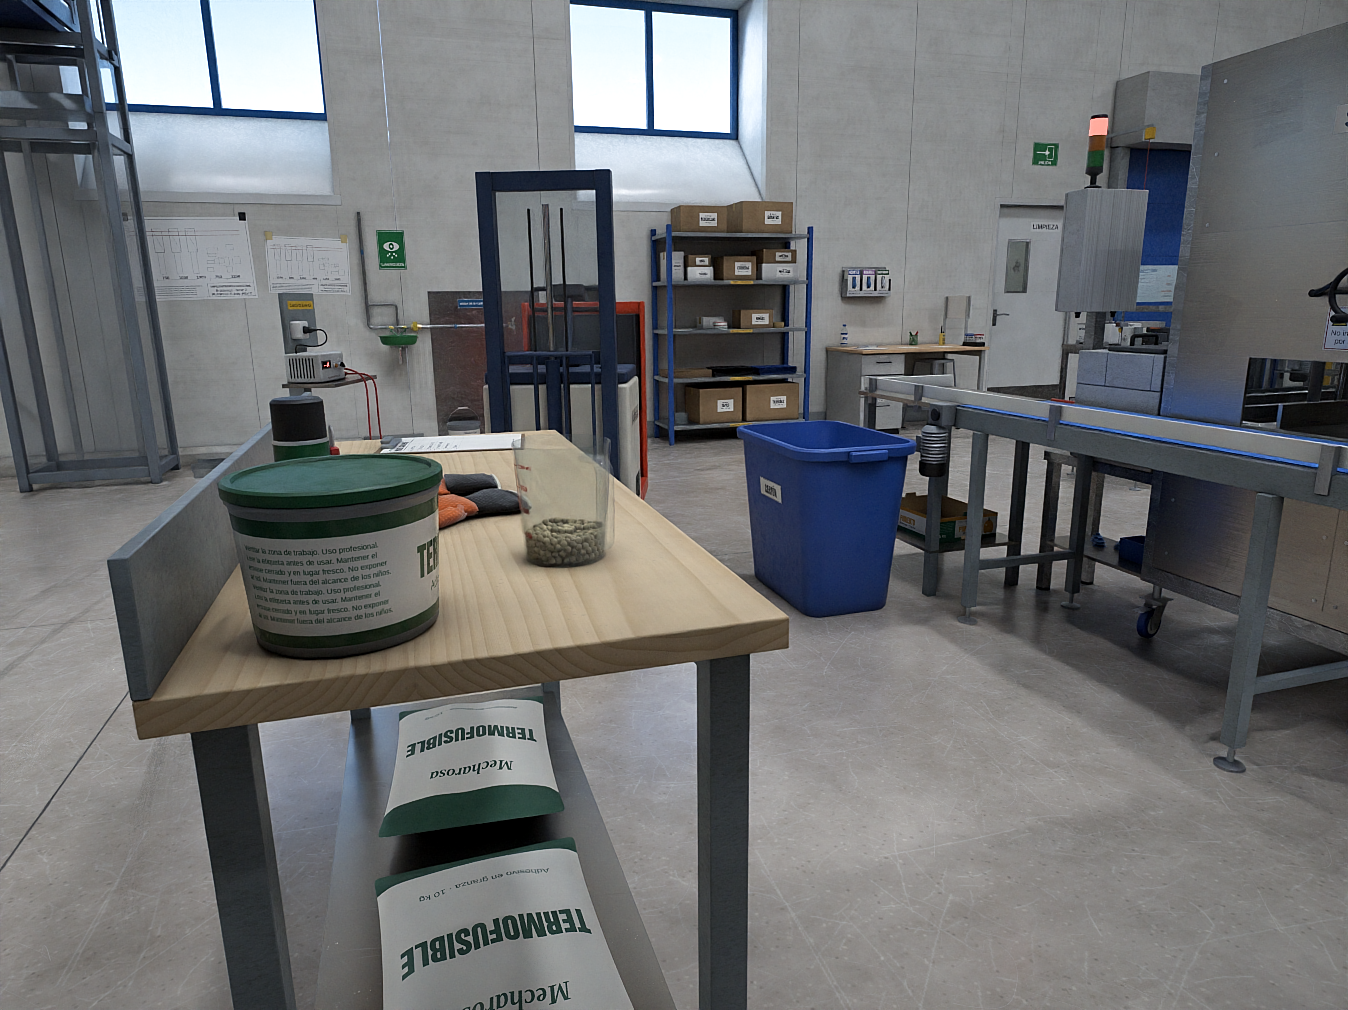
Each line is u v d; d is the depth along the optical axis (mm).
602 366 3939
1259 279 2466
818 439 3707
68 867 1814
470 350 6990
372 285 6666
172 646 746
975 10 7666
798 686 2625
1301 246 2343
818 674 2708
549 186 3782
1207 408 2660
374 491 724
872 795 2039
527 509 1000
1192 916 1626
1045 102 8075
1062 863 1784
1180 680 2631
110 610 3378
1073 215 3129
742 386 7399
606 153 7425
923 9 7519
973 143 7943
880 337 8090
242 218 6301
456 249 6794
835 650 2893
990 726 2362
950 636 3001
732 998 960
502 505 1261
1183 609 3231
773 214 7054
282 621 743
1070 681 2634
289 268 6466
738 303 7595
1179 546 2796
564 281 3877
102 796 2079
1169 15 8273
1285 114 2354
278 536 717
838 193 7653
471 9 6458
